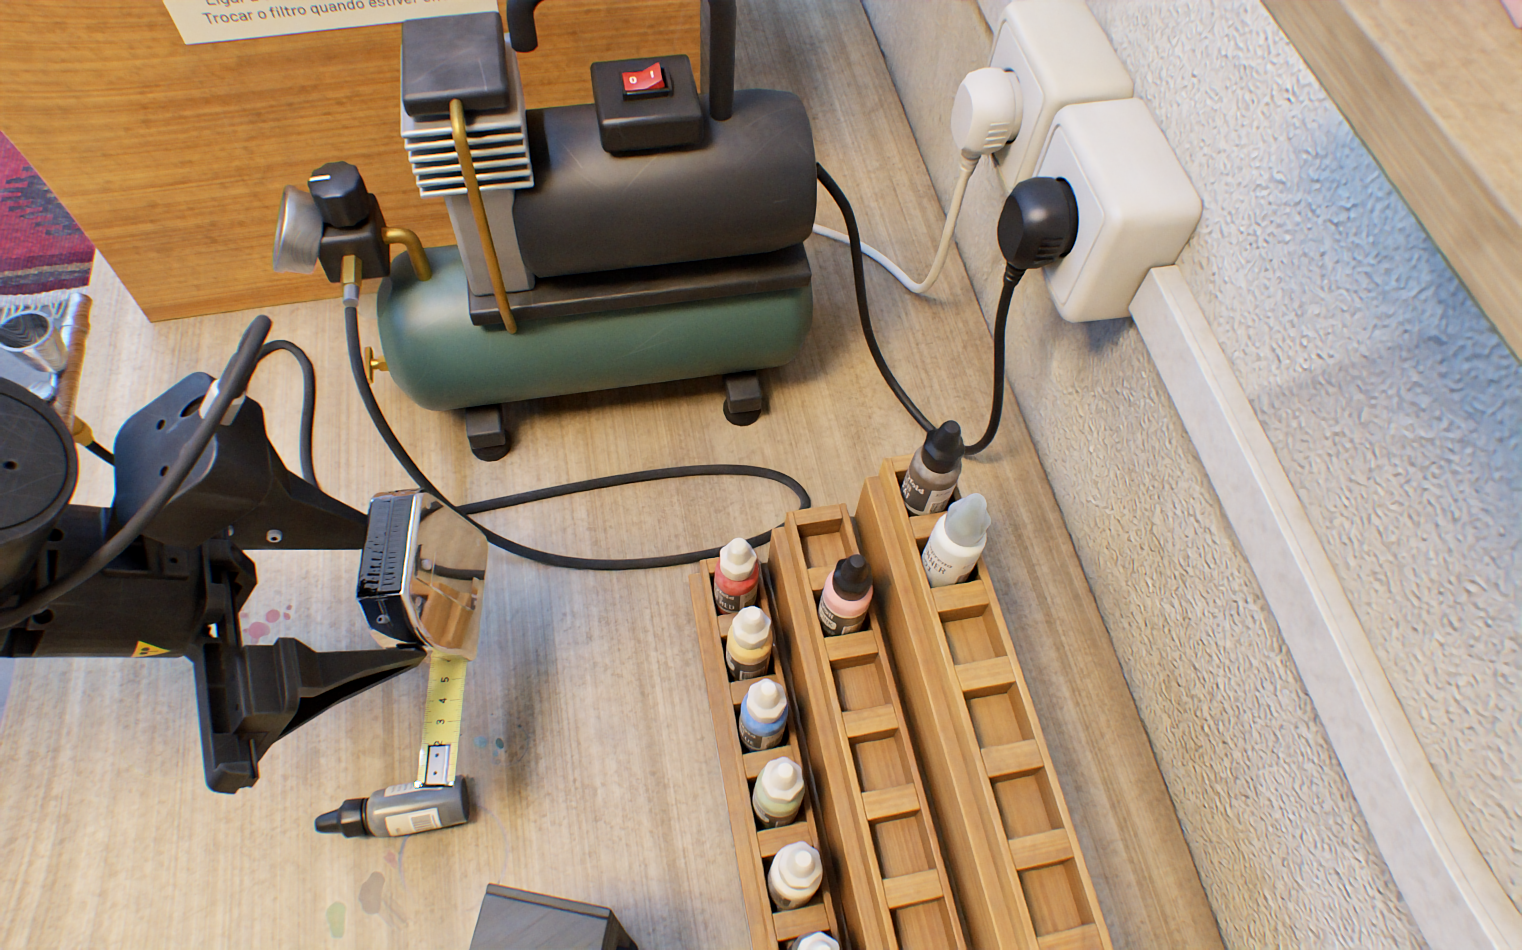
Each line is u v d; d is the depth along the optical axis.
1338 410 0.397
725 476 0.654
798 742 0.556
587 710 0.571
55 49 0.513
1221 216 0.454
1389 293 0.361
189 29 0.515
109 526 0.346
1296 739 0.452
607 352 0.597
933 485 0.490
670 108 0.490
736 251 0.554
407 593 0.427
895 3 0.844
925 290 0.702
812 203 0.536
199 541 0.339
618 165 0.506
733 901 0.524
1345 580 0.406
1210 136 0.453
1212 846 0.536
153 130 0.562
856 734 0.497
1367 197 0.364
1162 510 0.542
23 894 0.505
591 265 0.538
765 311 0.604
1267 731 0.474
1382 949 0.413
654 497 0.643
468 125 0.457
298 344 0.688
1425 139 0.202
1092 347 0.593
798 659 0.543
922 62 0.802
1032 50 0.518
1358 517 0.394
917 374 0.706
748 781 0.535
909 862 0.485
